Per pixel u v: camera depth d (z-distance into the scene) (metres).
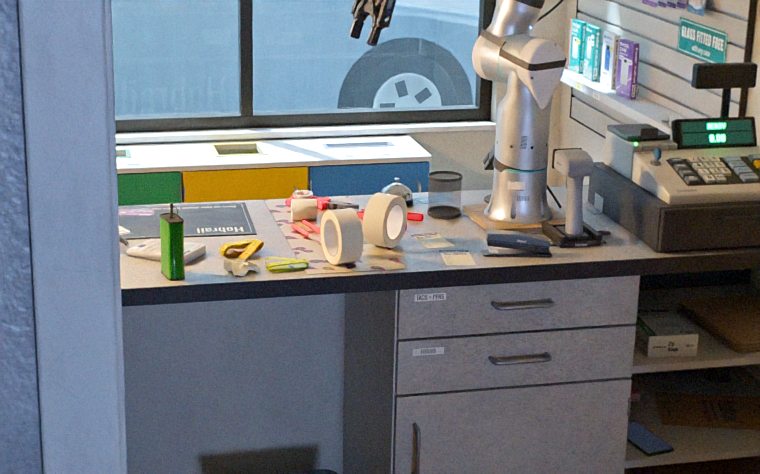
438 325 3.018
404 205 3.101
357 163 4.665
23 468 1.262
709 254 3.086
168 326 3.421
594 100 4.757
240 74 4.876
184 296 2.838
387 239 3.055
